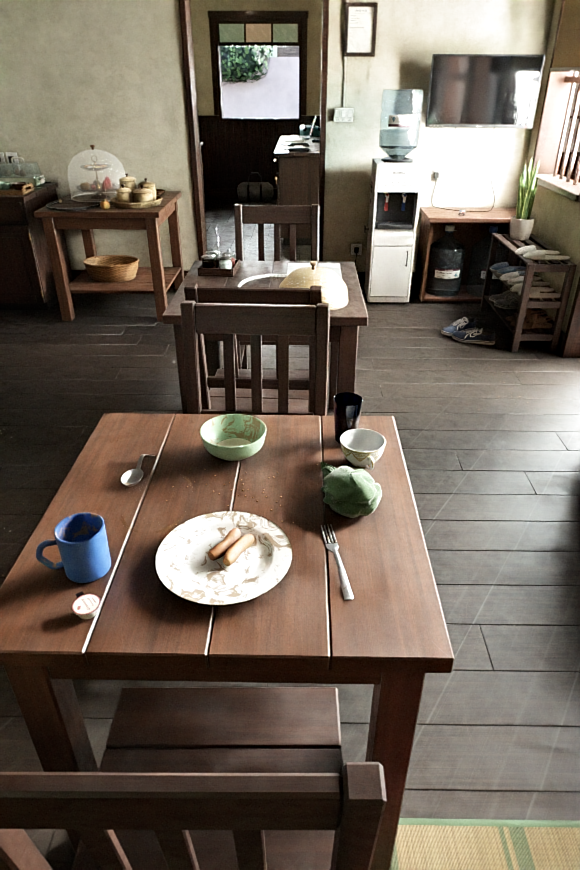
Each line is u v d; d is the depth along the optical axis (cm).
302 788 54.8
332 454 138.6
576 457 273.1
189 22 404.8
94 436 145.2
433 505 242.5
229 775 55.7
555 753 153.8
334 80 411.3
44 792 54.6
